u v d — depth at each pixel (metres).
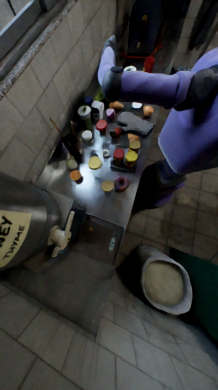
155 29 0.863
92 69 0.872
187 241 1.303
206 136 0.426
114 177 0.708
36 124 0.557
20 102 0.458
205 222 1.338
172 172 0.862
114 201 0.662
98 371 0.385
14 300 0.522
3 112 0.414
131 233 1.402
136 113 0.841
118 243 0.587
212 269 0.748
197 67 0.414
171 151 0.637
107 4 0.806
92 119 0.878
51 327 0.466
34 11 0.472
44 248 0.363
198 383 0.459
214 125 0.389
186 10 1.240
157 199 1.309
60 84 0.623
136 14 0.831
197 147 0.475
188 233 1.326
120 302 0.775
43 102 0.557
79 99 0.830
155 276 0.878
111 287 0.916
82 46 0.696
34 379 0.319
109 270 0.560
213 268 0.744
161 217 1.414
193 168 0.588
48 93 0.569
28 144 0.549
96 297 0.534
